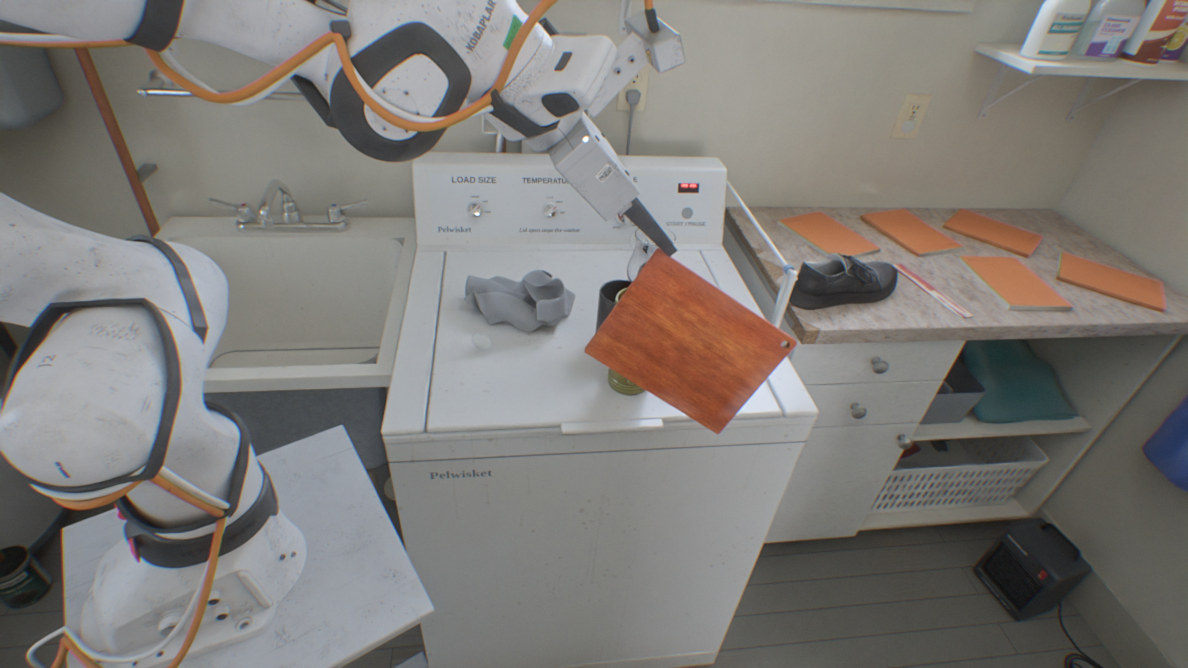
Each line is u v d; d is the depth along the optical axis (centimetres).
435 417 92.3
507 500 103.8
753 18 137.5
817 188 166.2
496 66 49.2
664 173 135.7
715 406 75.9
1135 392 158.7
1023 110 159.7
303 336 157.8
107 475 44.3
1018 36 147.6
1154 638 155.3
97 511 178.6
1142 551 157.8
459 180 129.9
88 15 39.8
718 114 150.1
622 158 138.1
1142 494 157.5
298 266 146.7
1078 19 131.7
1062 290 142.8
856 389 139.7
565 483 103.0
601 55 49.1
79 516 176.9
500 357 104.3
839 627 166.4
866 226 162.2
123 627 61.1
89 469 43.2
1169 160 149.4
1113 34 135.0
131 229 149.4
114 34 42.7
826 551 184.9
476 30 47.0
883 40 144.1
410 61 45.6
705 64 142.4
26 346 46.8
